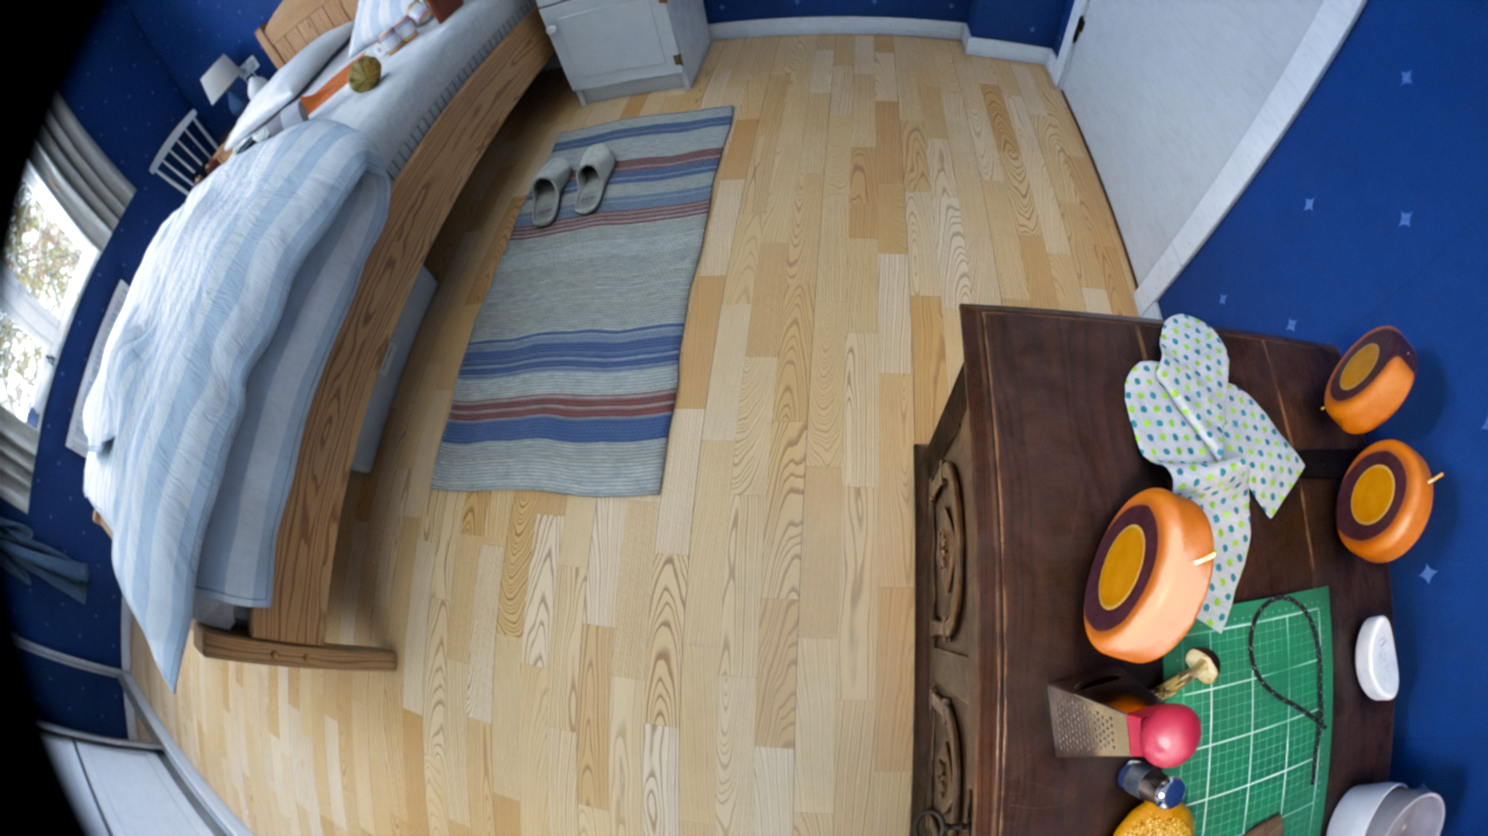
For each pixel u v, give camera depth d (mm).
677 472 924
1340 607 343
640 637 815
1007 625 357
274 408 483
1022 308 465
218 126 968
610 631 817
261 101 747
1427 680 281
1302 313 559
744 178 1198
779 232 1127
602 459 923
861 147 1239
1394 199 348
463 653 785
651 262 1093
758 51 1450
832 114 1296
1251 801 283
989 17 1303
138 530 218
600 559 864
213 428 352
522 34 1012
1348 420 346
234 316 385
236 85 852
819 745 754
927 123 1282
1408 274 351
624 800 705
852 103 1317
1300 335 567
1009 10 1267
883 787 726
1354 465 363
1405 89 271
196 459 320
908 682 792
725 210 1157
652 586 848
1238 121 627
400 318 982
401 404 982
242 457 417
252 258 407
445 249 1161
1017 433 411
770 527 888
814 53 1436
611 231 1137
